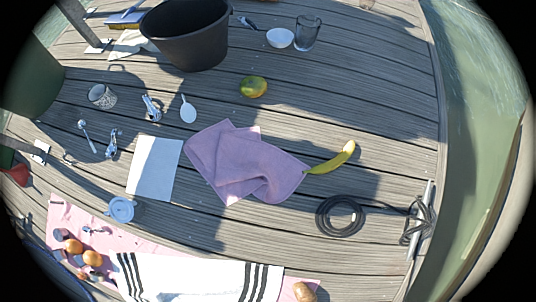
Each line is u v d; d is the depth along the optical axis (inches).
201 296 20.92
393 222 24.01
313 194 25.09
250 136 26.80
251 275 22.01
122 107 27.89
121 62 30.25
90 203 24.04
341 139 26.88
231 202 24.68
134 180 25.14
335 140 26.84
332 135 27.01
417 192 25.06
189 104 26.96
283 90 28.65
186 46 22.26
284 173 25.65
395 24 33.66
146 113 27.62
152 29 23.61
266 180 24.33
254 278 21.89
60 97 28.63
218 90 28.58
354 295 21.19
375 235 23.59
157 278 21.43
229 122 27.26
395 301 20.43
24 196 23.39
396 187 25.28
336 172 25.81
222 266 22.34
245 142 26.53
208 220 24.09
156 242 23.08
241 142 26.51
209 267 22.25
